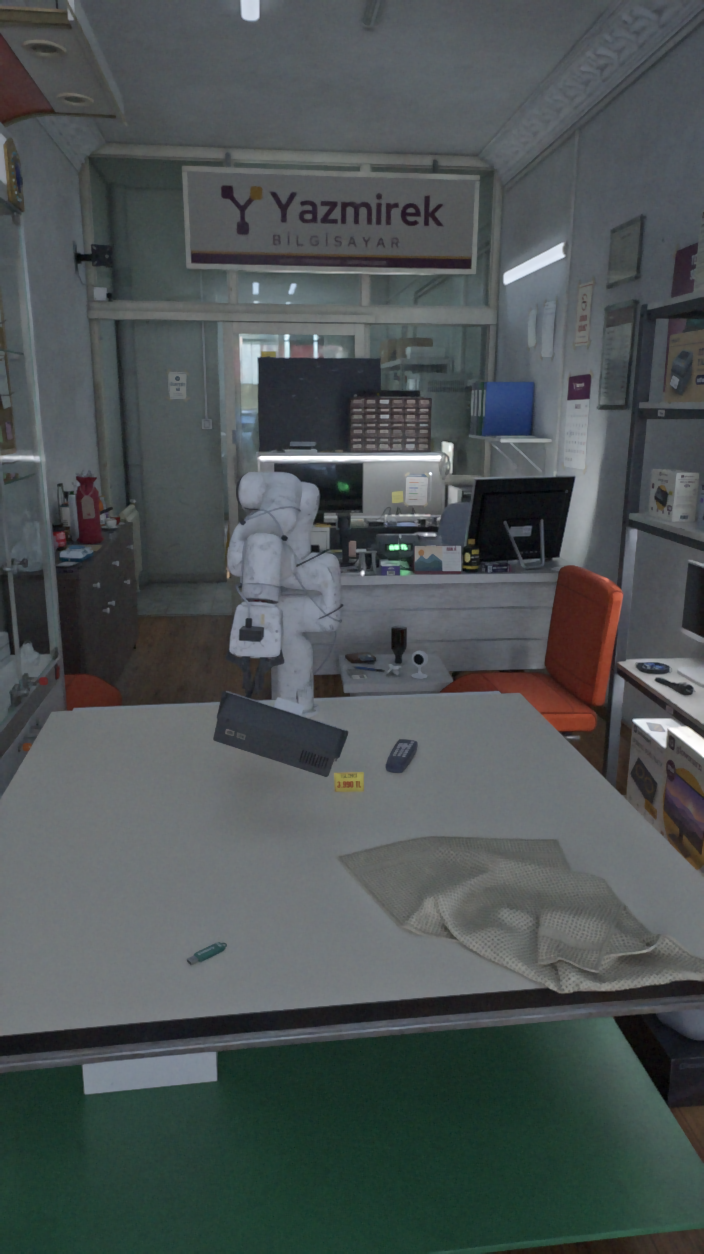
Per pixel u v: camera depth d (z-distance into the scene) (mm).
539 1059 1767
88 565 3930
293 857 1573
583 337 4493
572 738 3004
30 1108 1645
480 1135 1586
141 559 7030
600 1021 1876
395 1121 1615
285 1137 1580
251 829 1675
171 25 3859
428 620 4087
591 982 1215
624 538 2992
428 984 1234
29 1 3655
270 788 1852
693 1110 1943
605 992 1245
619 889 1477
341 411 6034
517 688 3190
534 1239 1395
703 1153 1835
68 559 3943
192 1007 1186
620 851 1601
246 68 4336
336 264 5836
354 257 5837
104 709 2332
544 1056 1775
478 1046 1800
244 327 5889
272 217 5727
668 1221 1429
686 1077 1930
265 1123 1609
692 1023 1942
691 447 3403
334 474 5784
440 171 6220
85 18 2468
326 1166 1521
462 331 7021
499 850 1596
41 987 1227
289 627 2216
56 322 4872
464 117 5055
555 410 4940
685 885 1491
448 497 6037
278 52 4138
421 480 5985
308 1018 1191
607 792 1842
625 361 3955
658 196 3650
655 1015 2050
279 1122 1612
